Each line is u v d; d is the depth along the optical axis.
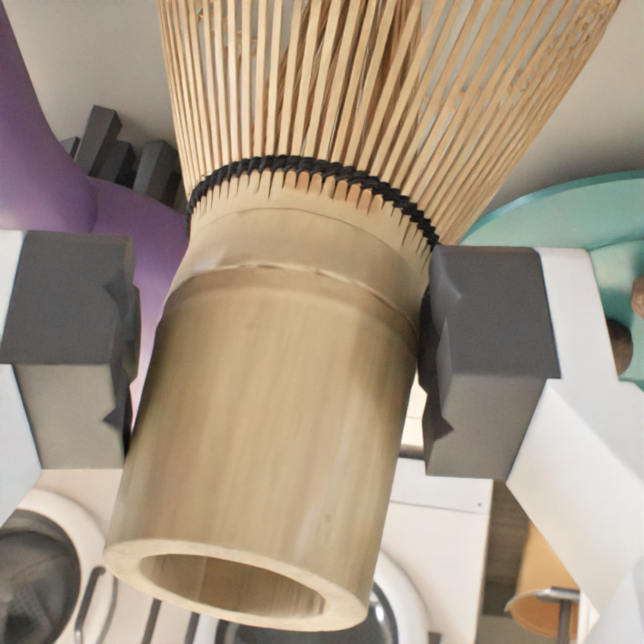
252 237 0.105
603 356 0.093
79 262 0.097
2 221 0.155
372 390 0.100
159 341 0.106
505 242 0.189
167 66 0.130
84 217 0.168
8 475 0.097
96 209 0.172
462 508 2.102
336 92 0.109
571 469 0.093
